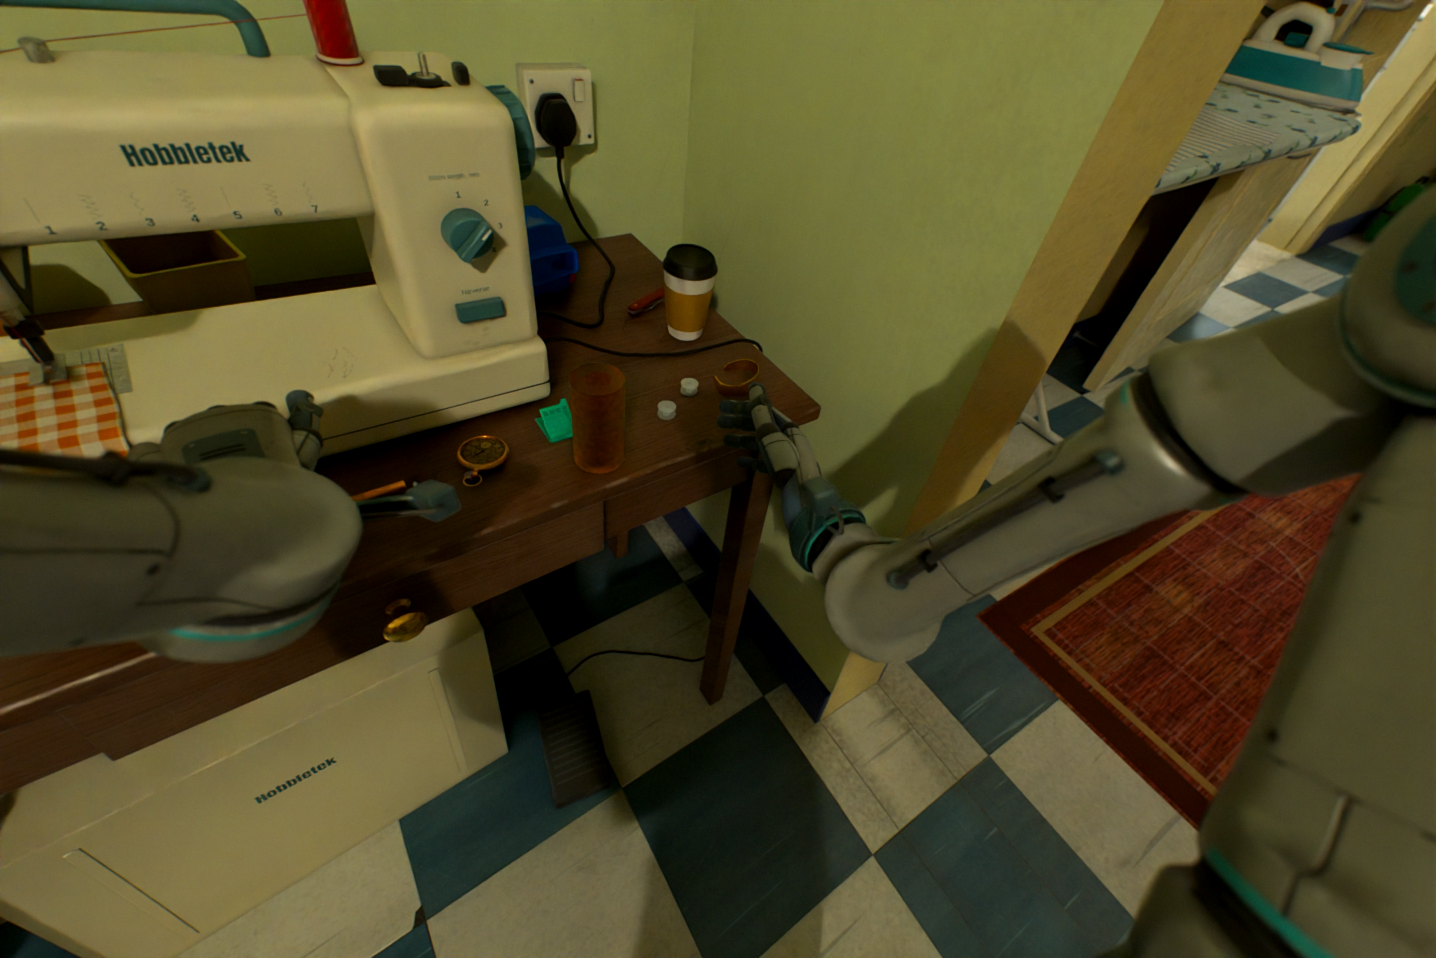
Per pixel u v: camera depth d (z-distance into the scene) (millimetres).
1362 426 253
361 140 505
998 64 609
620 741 1205
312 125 493
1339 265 3148
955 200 680
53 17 633
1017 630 1481
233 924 987
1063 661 1442
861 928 1058
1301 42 1483
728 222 1010
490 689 1019
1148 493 313
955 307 718
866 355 851
